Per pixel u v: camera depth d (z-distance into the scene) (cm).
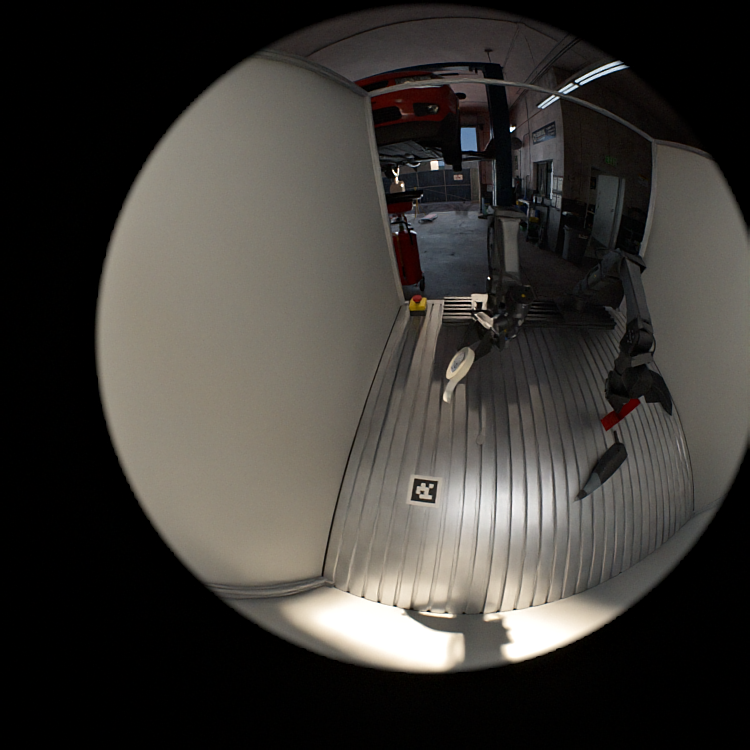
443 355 71.8
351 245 49.6
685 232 24.9
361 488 40.9
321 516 30.6
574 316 73.2
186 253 9.8
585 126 152.1
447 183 904.8
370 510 36.6
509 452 45.9
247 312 21.3
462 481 42.1
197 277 12.3
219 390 16.1
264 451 21.9
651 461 28.8
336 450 42.4
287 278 29.0
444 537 31.1
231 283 17.9
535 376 62.1
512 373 63.0
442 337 78.4
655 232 42.9
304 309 34.3
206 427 12.8
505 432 49.1
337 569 23.5
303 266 32.8
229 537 7.9
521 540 27.5
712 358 19.2
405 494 39.8
